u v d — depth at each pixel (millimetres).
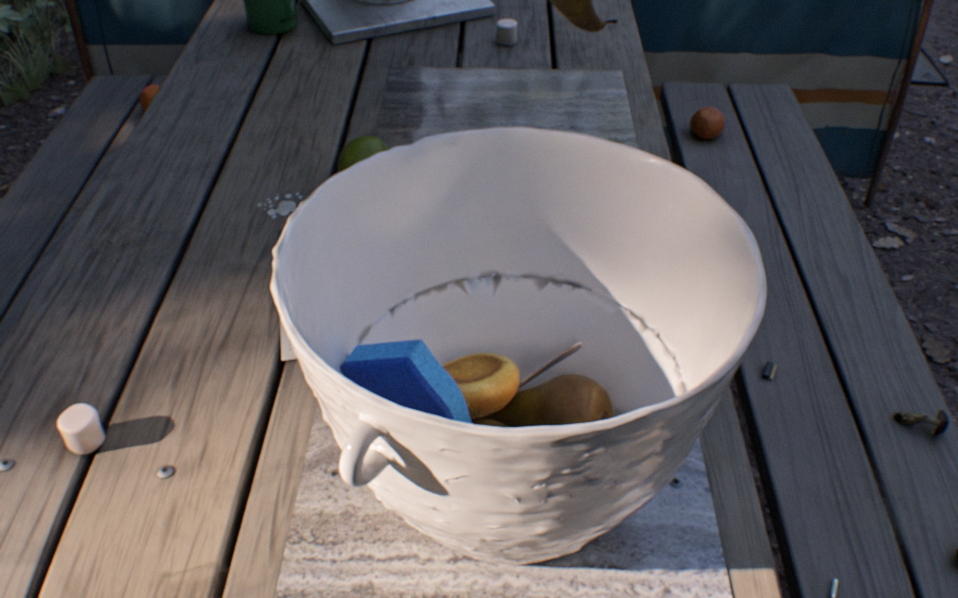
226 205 1034
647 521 704
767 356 1262
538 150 687
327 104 1217
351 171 639
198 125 1172
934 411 1182
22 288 1369
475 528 537
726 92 1857
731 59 2099
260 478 737
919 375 1233
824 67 2105
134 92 1849
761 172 1636
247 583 663
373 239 673
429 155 676
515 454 464
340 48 1348
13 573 663
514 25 1340
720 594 655
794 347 1276
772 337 1292
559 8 919
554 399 688
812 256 1437
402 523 702
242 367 834
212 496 723
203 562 676
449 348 749
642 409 461
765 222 1507
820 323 1325
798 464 1116
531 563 675
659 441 492
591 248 712
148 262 953
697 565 674
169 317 887
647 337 697
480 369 713
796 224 1503
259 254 964
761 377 1231
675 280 661
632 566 673
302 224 597
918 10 2007
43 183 1591
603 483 504
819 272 1406
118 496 721
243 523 704
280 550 685
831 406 1190
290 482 734
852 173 2299
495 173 698
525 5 1473
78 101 1822
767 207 1541
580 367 745
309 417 787
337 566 673
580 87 1254
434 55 1332
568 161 686
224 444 764
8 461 743
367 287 682
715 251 614
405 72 1287
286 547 685
